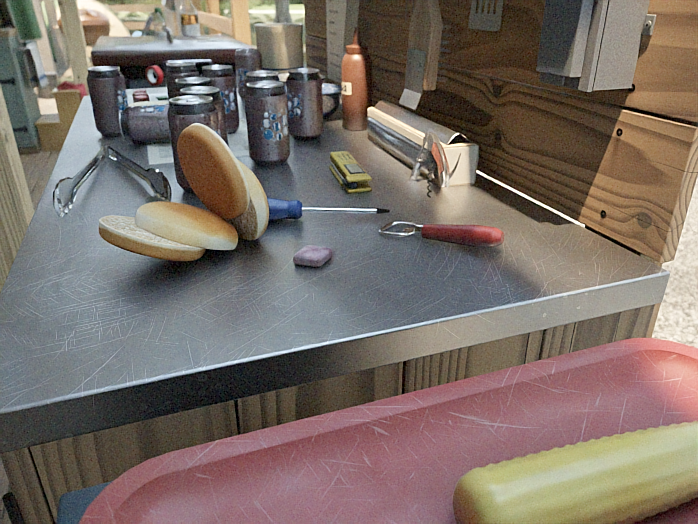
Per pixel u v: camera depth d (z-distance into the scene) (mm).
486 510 246
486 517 245
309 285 520
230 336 443
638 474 266
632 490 262
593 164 621
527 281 526
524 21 694
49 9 8893
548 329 538
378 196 746
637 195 570
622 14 518
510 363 540
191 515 284
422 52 823
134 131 972
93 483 430
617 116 579
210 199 587
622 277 533
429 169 751
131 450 430
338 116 1229
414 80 856
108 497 277
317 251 559
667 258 556
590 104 612
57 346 431
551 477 257
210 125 721
